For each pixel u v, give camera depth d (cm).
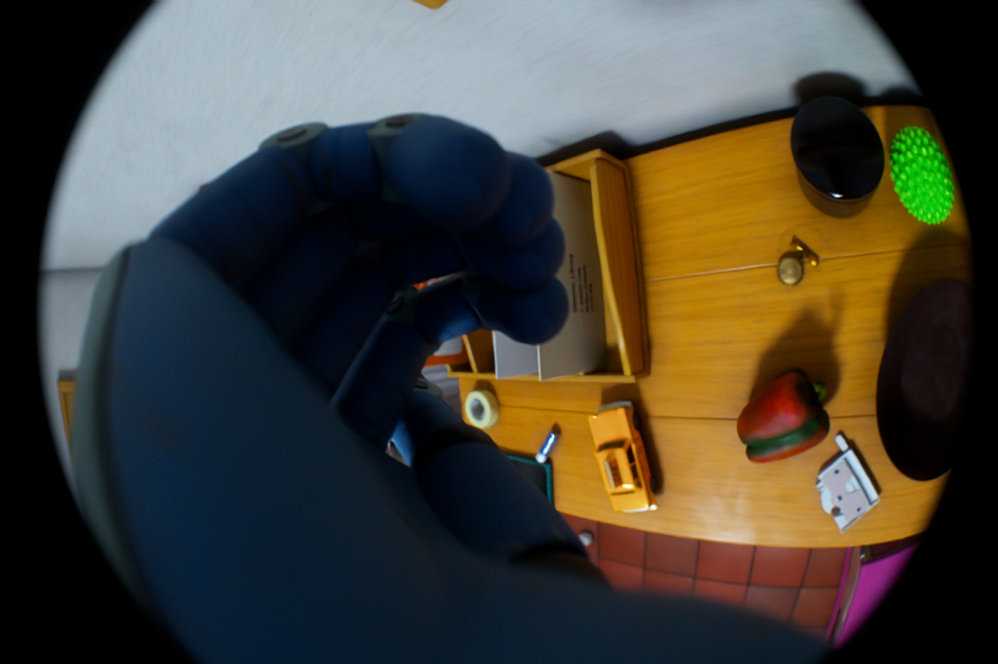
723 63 26.9
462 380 64.8
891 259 25.0
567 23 23.7
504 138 42.4
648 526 42.9
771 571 91.4
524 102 34.9
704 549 108.6
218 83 23.0
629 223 43.4
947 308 19.1
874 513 24.3
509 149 45.4
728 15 20.6
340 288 7.2
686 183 39.7
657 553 120.2
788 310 33.0
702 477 38.8
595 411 46.8
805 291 31.7
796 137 24.5
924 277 22.1
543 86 32.3
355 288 7.4
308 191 5.1
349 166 5.1
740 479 35.8
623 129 41.0
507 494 5.3
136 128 23.2
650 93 33.2
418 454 7.3
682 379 40.8
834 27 17.2
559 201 42.9
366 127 5.1
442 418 8.2
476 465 6.1
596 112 37.2
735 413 36.6
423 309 8.7
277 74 24.7
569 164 41.8
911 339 23.2
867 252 26.9
